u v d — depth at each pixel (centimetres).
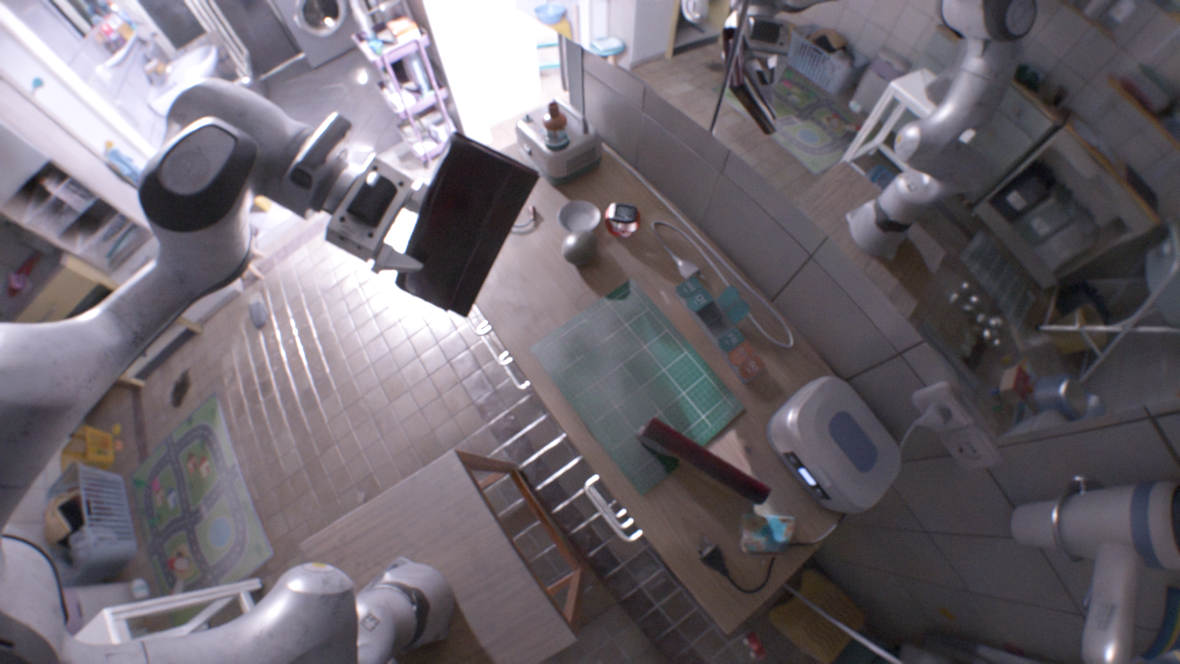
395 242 176.7
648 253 71.9
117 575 102.7
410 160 199.6
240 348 154.4
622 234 73.1
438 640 57.9
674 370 62.8
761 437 58.5
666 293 68.6
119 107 97.7
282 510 125.9
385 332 158.1
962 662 53.9
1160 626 17.9
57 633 10.2
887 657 31.9
